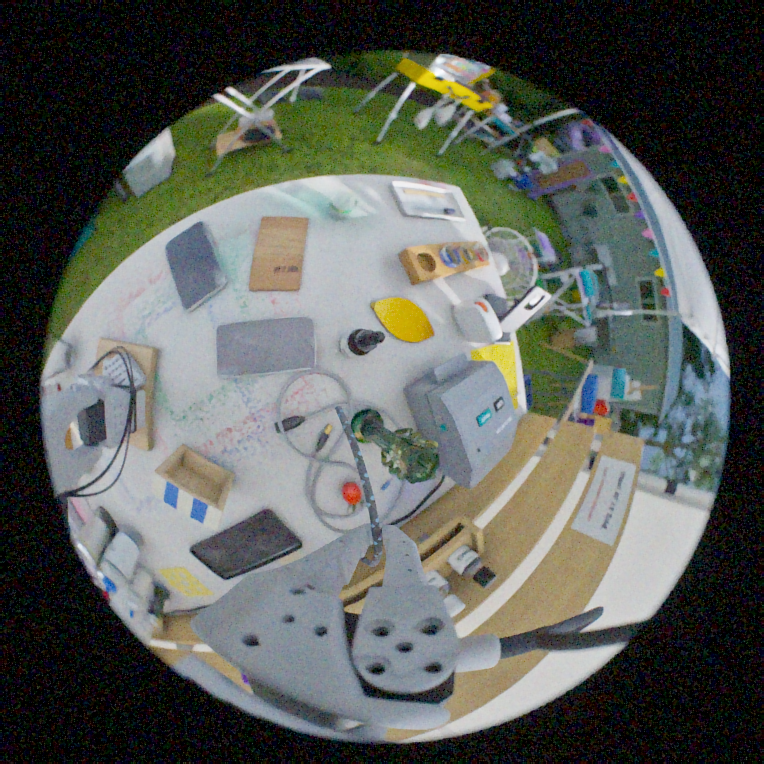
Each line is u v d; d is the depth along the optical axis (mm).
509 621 130
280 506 265
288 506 271
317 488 289
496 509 511
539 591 147
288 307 240
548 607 117
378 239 277
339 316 272
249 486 242
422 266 312
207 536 208
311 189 212
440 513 366
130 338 131
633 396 1008
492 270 403
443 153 1090
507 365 456
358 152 810
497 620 140
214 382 209
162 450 174
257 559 248
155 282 137
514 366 472
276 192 190
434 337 347
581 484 411
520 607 141
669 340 1377
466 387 263
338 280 263
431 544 241
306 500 283
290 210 209
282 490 265
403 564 62
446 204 322
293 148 610
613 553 114
